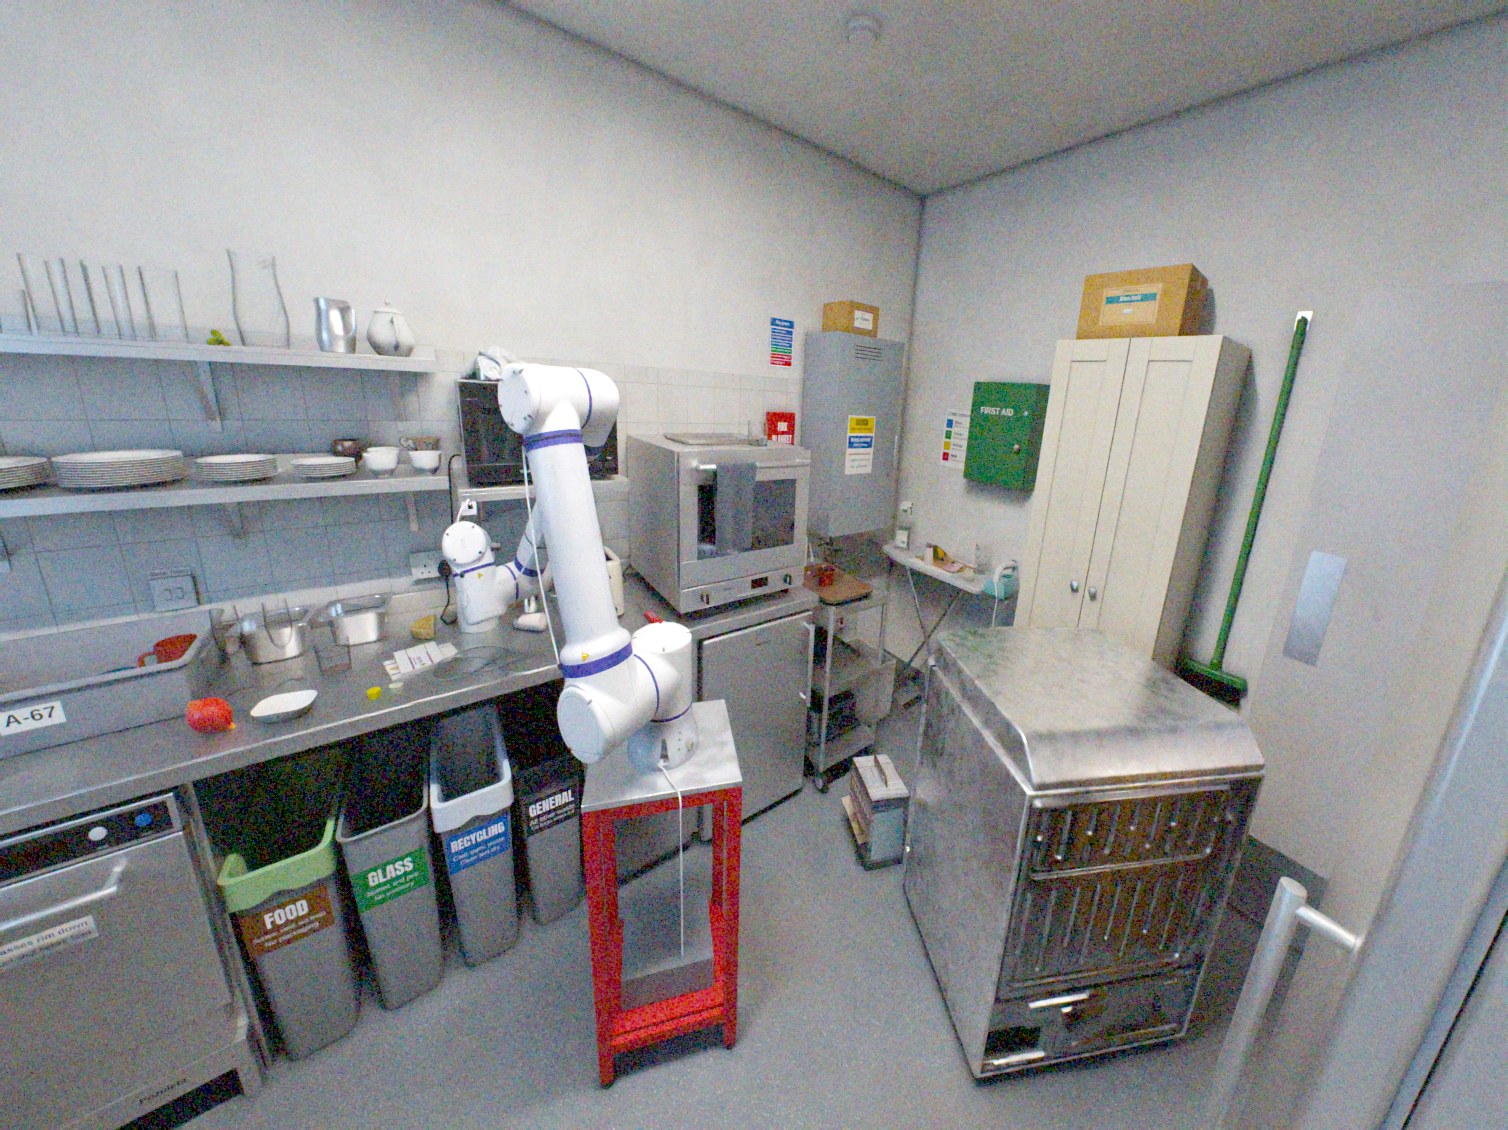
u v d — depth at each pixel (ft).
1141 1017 4.825
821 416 8.502
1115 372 6.060
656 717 4.060
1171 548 5.761
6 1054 3.190
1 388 3.829
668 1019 4.518
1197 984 4.785
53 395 3.996
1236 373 5.831
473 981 5.140
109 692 3.619
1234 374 5.782
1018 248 8.291
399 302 5.264
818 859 6.792
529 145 5.680
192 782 3.683
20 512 3.464
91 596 4.343
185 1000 3.729
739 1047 4.780
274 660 4.689
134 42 3.884
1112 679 4.904
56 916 3.100
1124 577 6.224
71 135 3.793
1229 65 5.417
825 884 6.450
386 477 4.842
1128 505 6.109
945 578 8.720
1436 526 4.792
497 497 5.042
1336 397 5.289
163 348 3.732
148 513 4.460
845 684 7.630
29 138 3.676
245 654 4.600
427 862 4.761
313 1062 4.428
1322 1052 1.544
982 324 8.970
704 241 7.200
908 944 5.798
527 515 6.485
